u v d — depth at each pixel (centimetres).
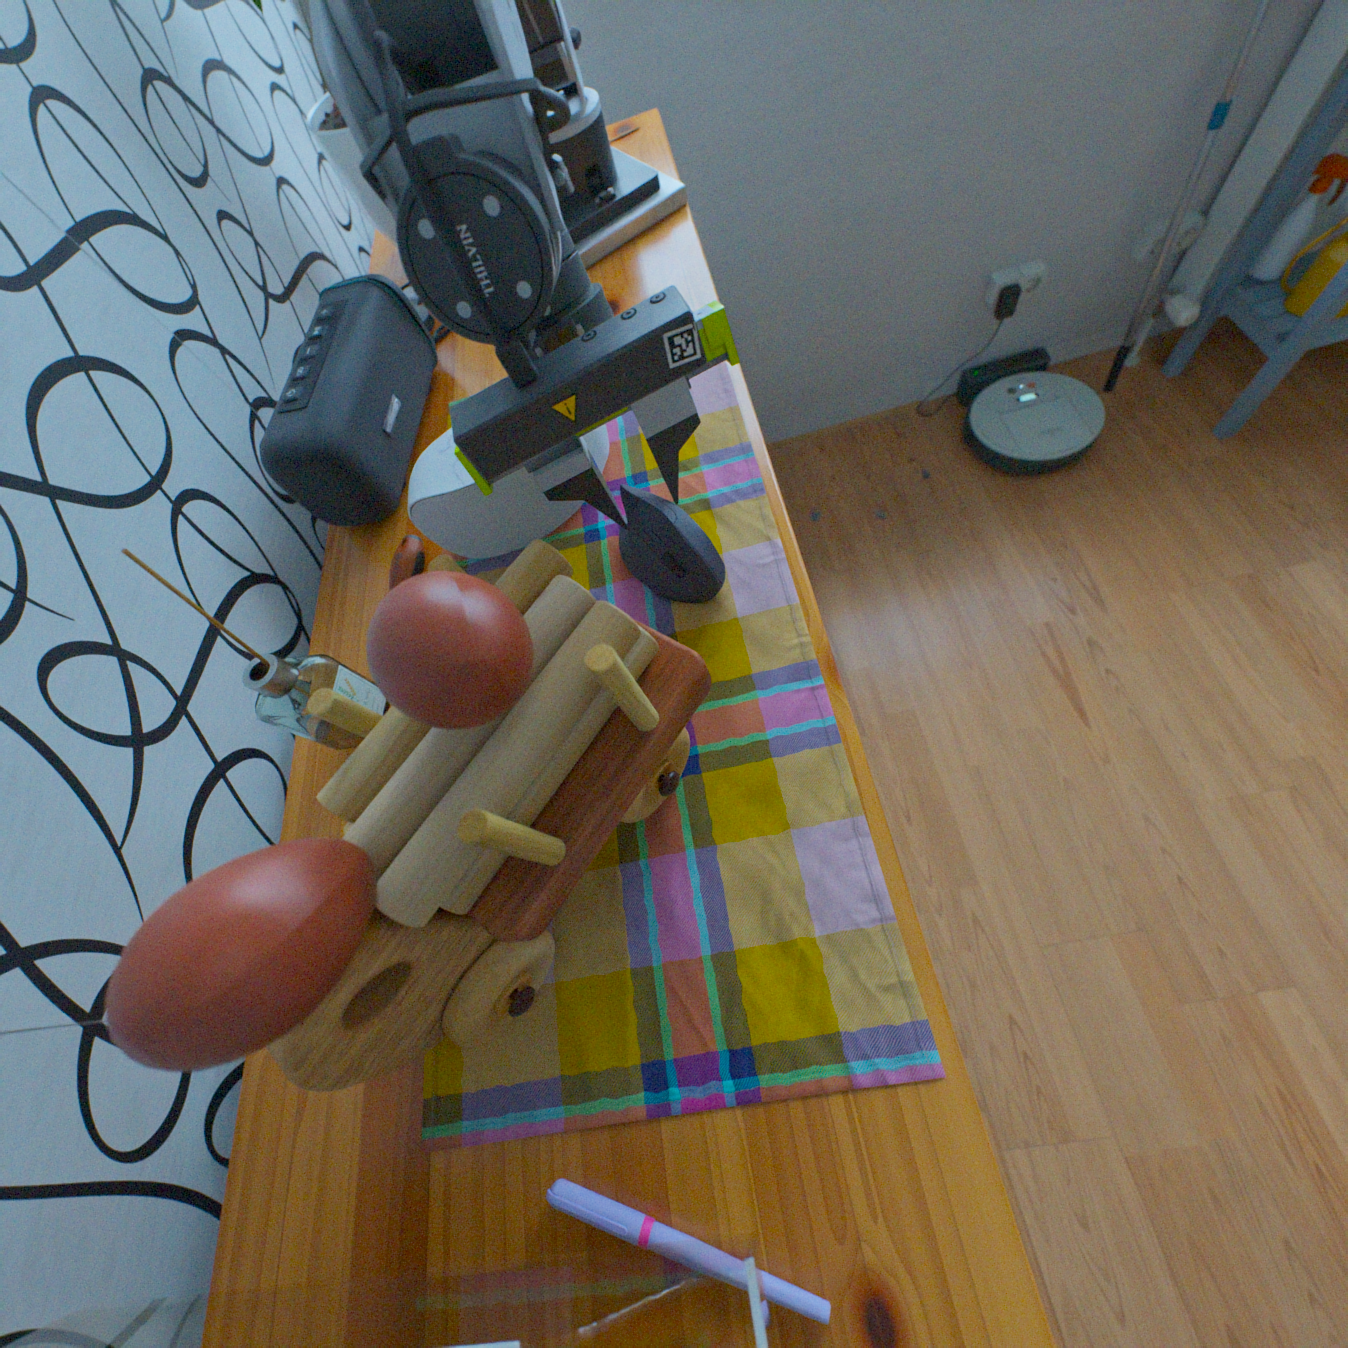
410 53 22.5
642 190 64.4
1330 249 115.8
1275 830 108.4
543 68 54.3
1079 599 135.1
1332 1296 83.8
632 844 36.5
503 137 23.0
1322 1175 89.0
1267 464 138.8
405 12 21.7
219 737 43.2
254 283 58.8
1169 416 150.1
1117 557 137.3
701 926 33.6
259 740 46.6
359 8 23.0
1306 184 120.8
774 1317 26.1
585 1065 31.9
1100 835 114.3
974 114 110.8
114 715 36.5
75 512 37.1
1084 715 124.2
